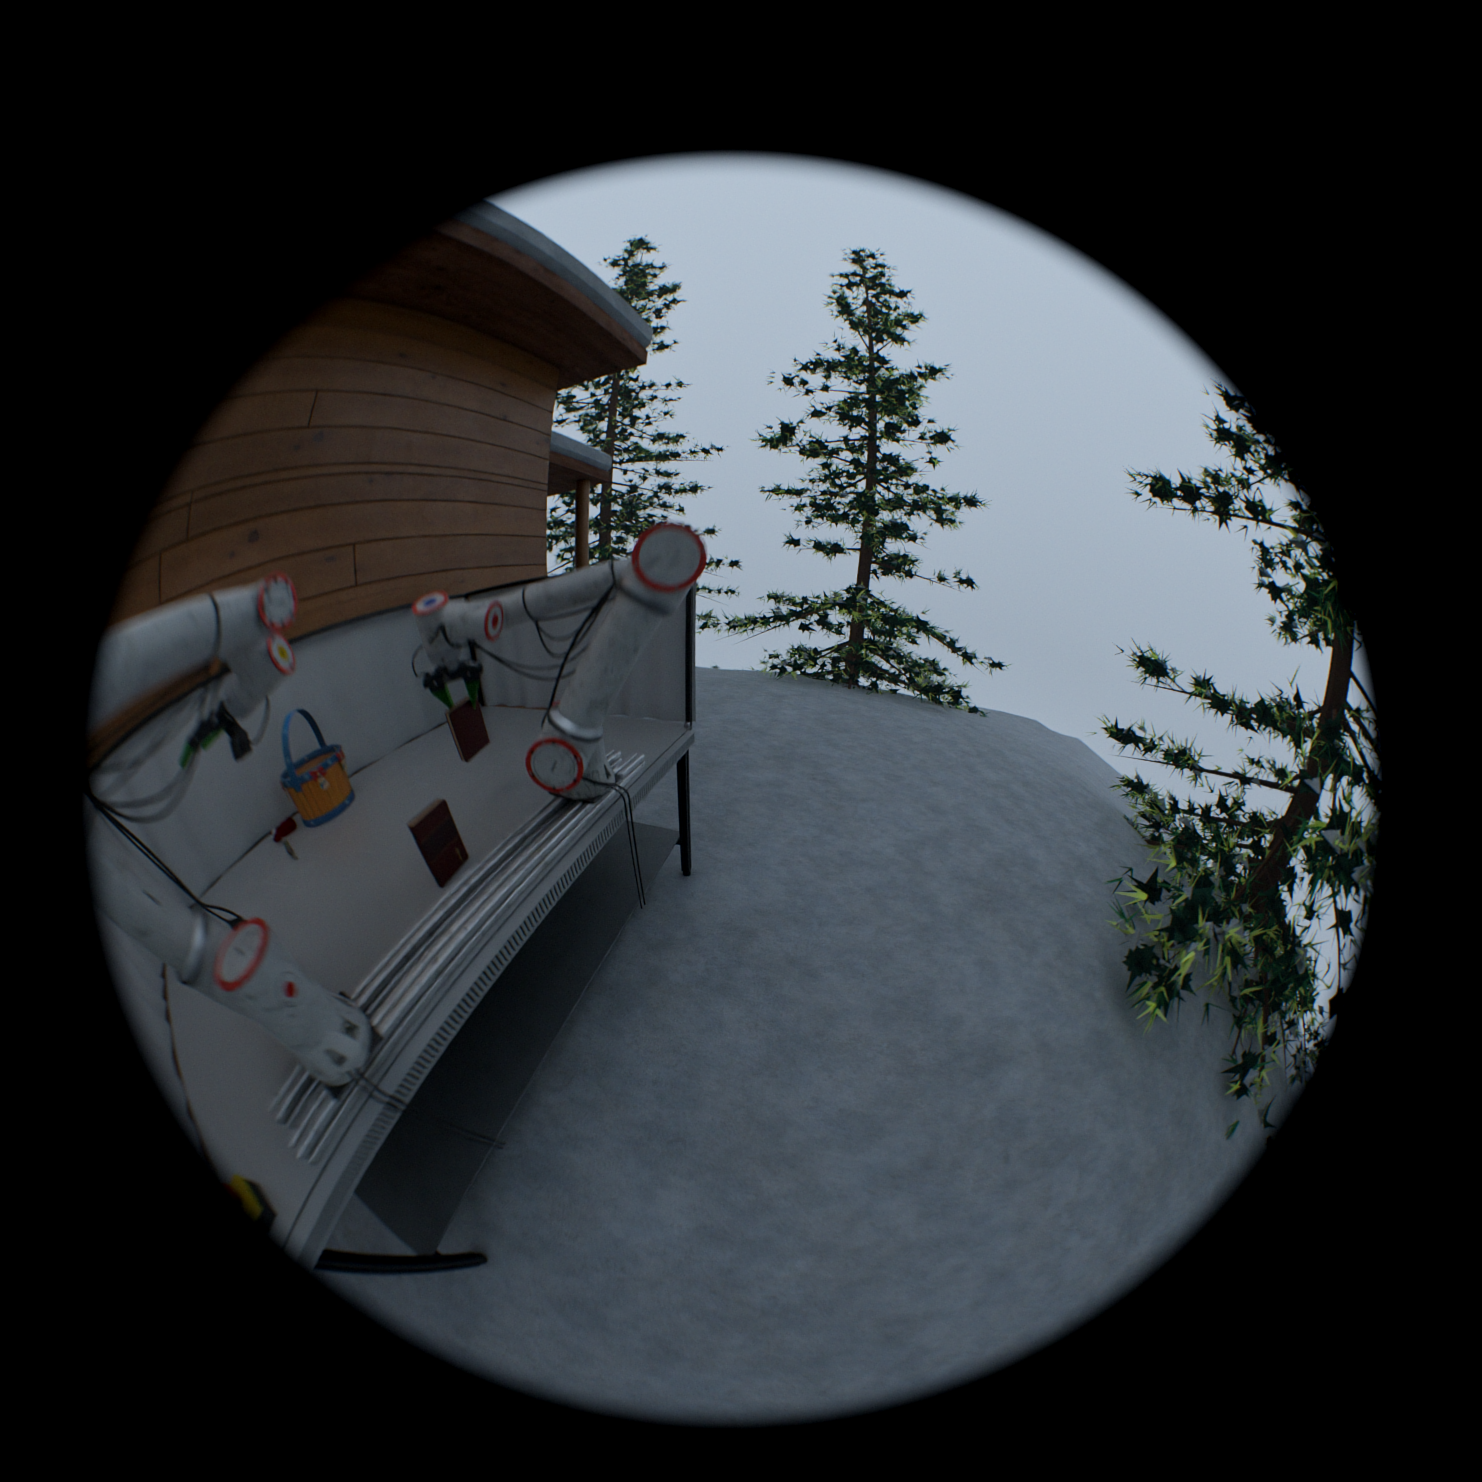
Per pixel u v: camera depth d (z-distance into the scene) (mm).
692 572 507
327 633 721
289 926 379
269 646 215
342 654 814
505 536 1469
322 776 661
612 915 1212
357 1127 163
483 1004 831
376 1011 306
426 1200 260
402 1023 325
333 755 708
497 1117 550
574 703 606
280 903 413
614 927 1167
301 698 680
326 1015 209
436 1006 384
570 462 2135
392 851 657
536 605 623
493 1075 650
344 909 476
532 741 1224
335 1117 147
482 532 1313
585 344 887
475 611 523
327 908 461
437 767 1034
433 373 487
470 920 497
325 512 498
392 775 973
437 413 675
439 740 1237
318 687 745
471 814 818
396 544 891
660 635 1248
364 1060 232
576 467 2229
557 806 816
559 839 720
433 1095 534
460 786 934
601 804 871
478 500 1191
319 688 751
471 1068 646
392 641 1032
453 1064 637
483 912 517
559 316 576
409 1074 283
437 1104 517
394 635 1031
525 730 1318
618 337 889
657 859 1485
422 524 967
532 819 765
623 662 589
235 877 391
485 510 1263
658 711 1405
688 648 1226
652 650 1296
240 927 143
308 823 657
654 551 481
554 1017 849
